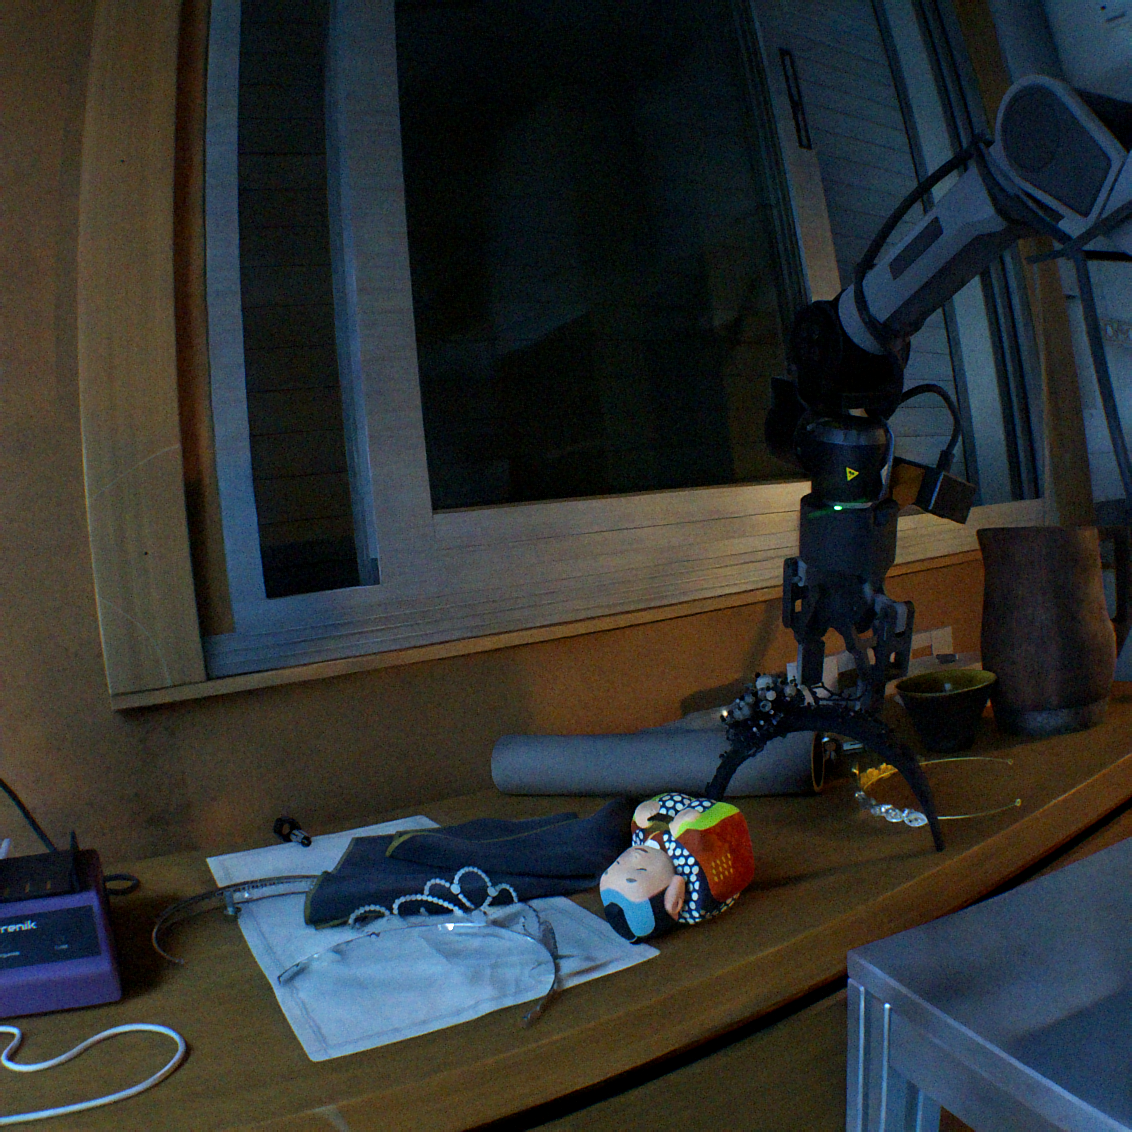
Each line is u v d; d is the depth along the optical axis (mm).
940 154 1409
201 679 718
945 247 494
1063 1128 272
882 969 410
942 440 1424
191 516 730
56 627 670
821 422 676
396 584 814
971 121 1323
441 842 618
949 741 727
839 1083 467
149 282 698
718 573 986
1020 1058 304
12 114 636
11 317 649
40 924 420
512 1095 364
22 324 654
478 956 468
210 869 641
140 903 568
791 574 752
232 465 744
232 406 744
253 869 636
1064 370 1346
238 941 503
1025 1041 315
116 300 684
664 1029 404
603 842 586
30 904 433
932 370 1420
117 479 687
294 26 918
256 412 909
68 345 675
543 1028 384
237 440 746
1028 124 379
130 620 690
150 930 518
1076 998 335
